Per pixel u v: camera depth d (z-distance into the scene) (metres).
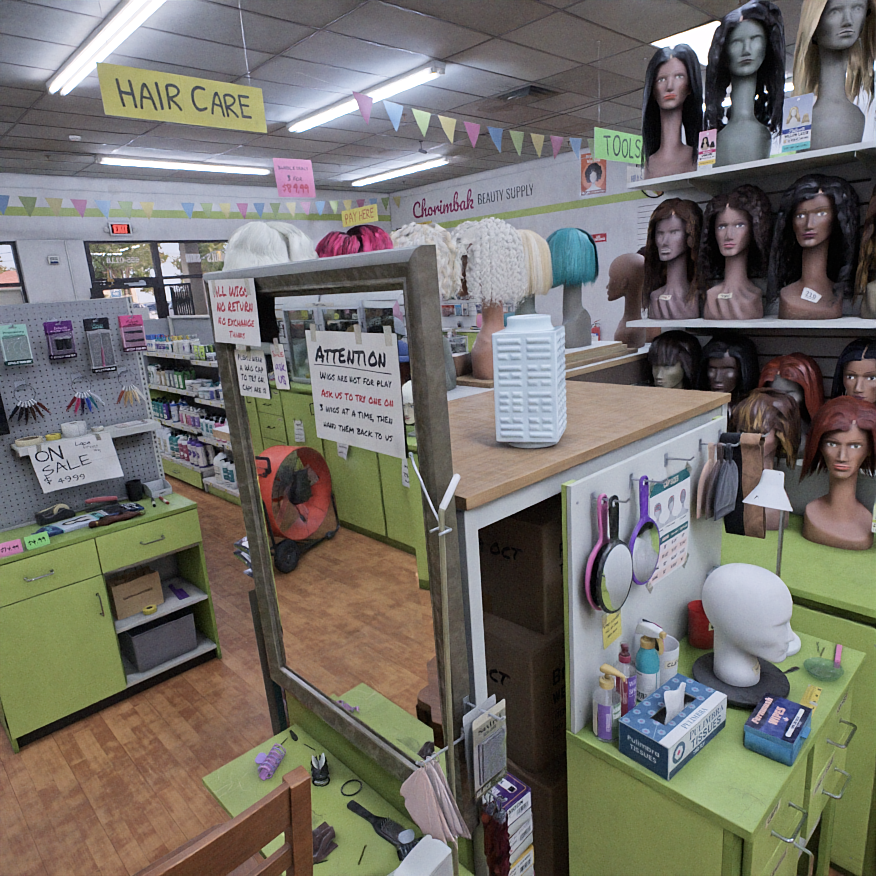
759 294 2.354
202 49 4.785
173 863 0.844
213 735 2.732
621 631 1.462
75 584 2.757
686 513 1.613
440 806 1.080
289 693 1.781
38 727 2.733
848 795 1.849
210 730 2.765
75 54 4.689
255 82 5.636
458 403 1.938
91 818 2.335
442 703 1.191
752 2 2.121
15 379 2.833
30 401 2.819
